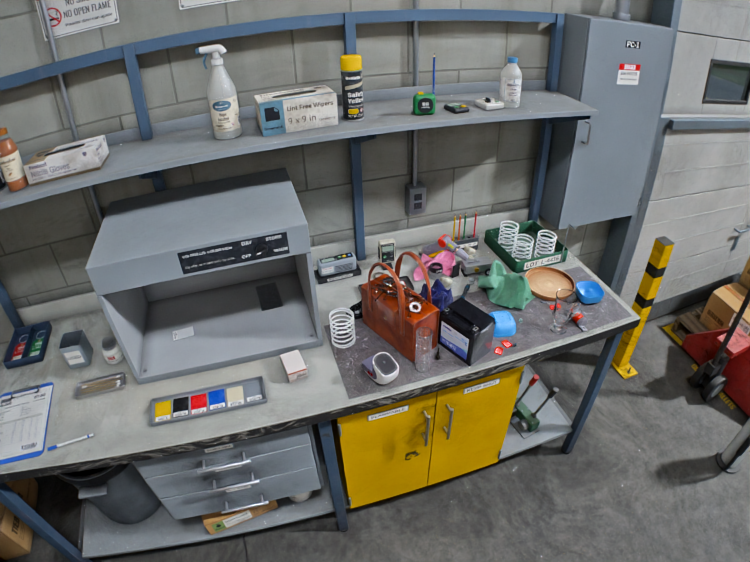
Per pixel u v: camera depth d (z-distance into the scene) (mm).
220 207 1358
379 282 1521
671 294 2776
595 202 2026
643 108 1804
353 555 1769
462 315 1421
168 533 1645
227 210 1339
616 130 1829
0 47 1108
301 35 1422
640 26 1566
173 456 1287
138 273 1180
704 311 2599
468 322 1409
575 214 2028
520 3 1555
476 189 1983
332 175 1748
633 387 2420
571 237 2333
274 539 1826
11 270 1516
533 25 1621
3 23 1076
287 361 1418
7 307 1520
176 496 1406
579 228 2315
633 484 1934
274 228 1242
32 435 1195
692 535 1671
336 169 1739
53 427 1232
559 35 1600
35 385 1354
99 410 1299
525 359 1465
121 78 1310
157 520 1689
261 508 1714
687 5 1651
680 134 2009
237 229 1246
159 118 1428
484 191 2002
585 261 2476
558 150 1913
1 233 1427
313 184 1745
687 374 2456
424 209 1894
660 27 1593
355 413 1352
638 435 2157
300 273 1656
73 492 1940
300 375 1399
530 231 2071
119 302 1329
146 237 1234
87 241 1573
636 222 2254
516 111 1485
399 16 1416
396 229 1976
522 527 1830
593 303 1654
